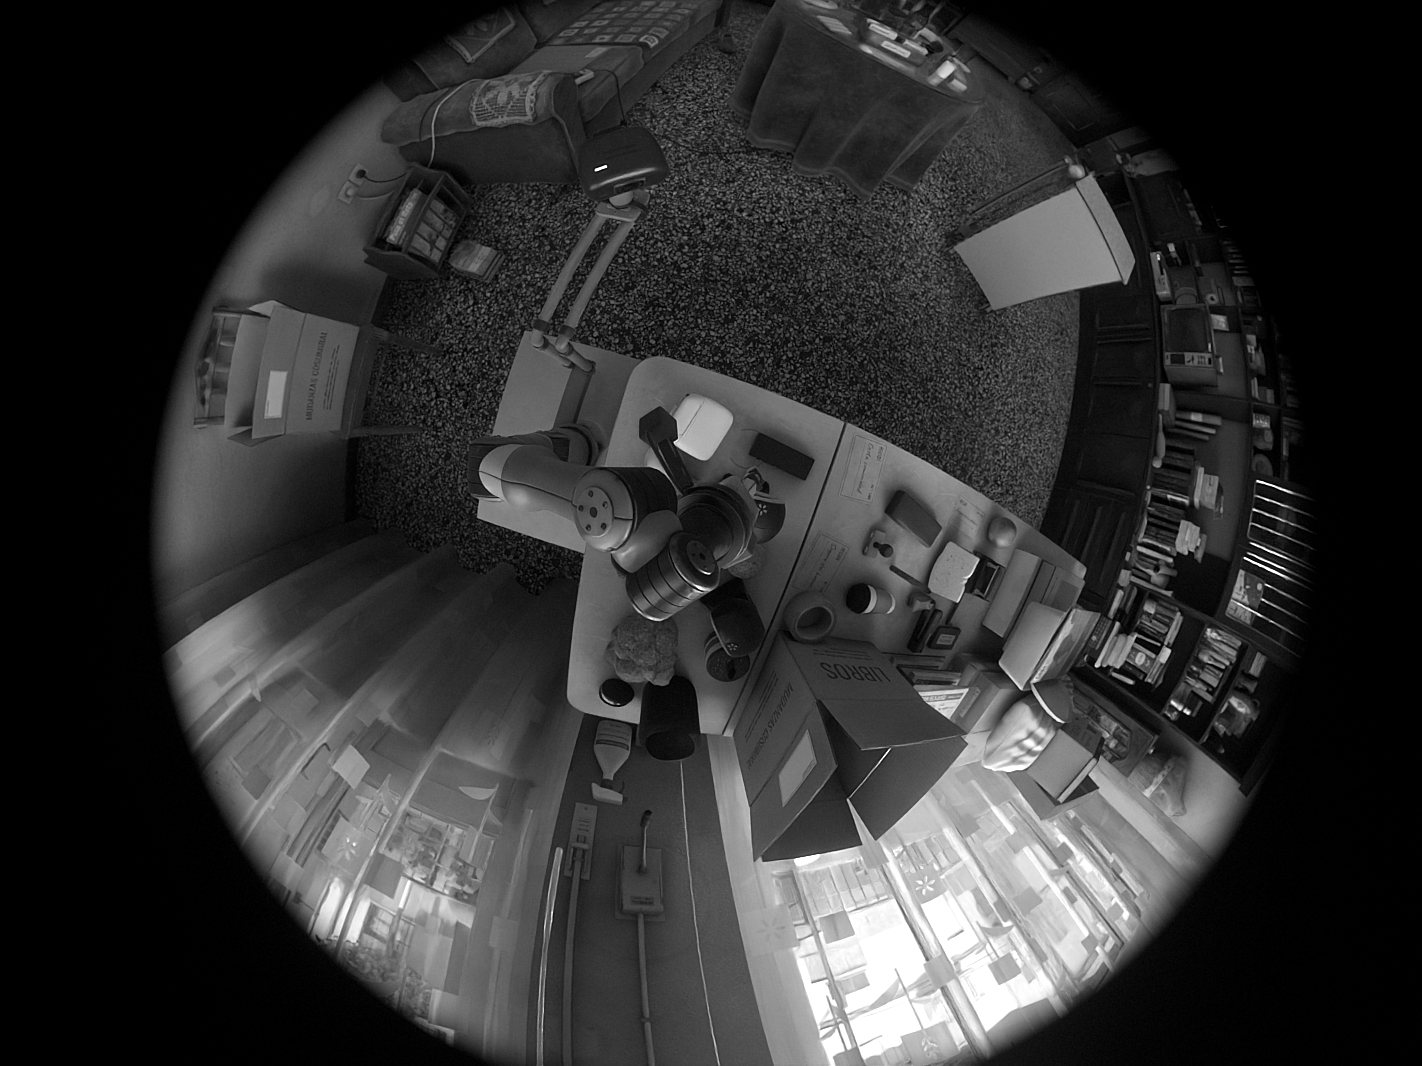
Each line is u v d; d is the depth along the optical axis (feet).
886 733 1.297
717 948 1.157
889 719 1.439
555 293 1.126
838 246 3.558
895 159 2.248
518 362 1.952
